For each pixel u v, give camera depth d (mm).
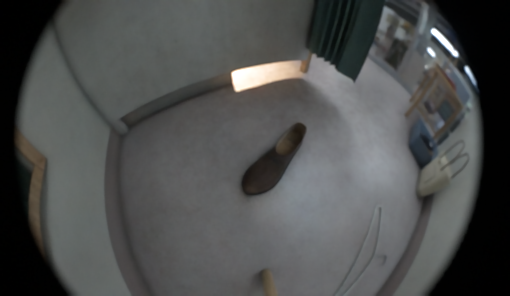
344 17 332
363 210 347
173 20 287
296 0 364
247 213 367
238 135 514
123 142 487
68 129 155
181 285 223
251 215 364
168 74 444
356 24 279
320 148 488
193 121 550
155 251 274
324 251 290
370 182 403
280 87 688
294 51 628
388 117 634
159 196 377
